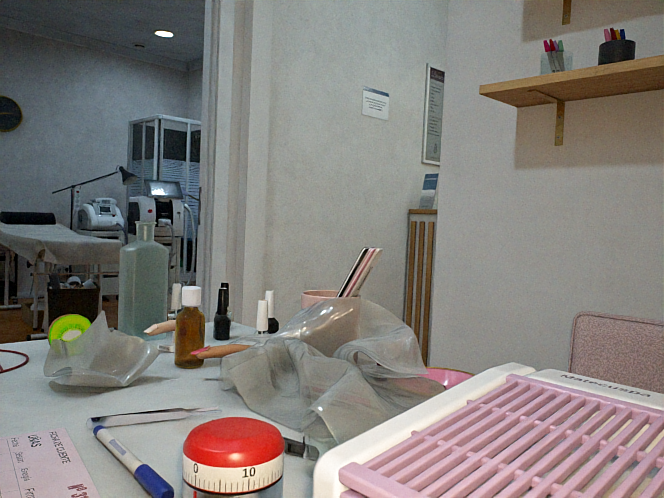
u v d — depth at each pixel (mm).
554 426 317
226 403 575
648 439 297
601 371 1066
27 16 5590
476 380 386
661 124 1237
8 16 5614
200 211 2403
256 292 2458
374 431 318
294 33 2588
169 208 5116
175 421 519
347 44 2825
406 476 273
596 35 1338
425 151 3294
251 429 343
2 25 5651
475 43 1578
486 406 344
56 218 6134
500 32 1522
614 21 1308
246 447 322
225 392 612
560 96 1340
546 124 1428
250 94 2370
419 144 3278
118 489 386
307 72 2656
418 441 309
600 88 1250
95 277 5922
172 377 659
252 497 320
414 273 3208
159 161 6132
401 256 3229
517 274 1485
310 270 2750
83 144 6281
